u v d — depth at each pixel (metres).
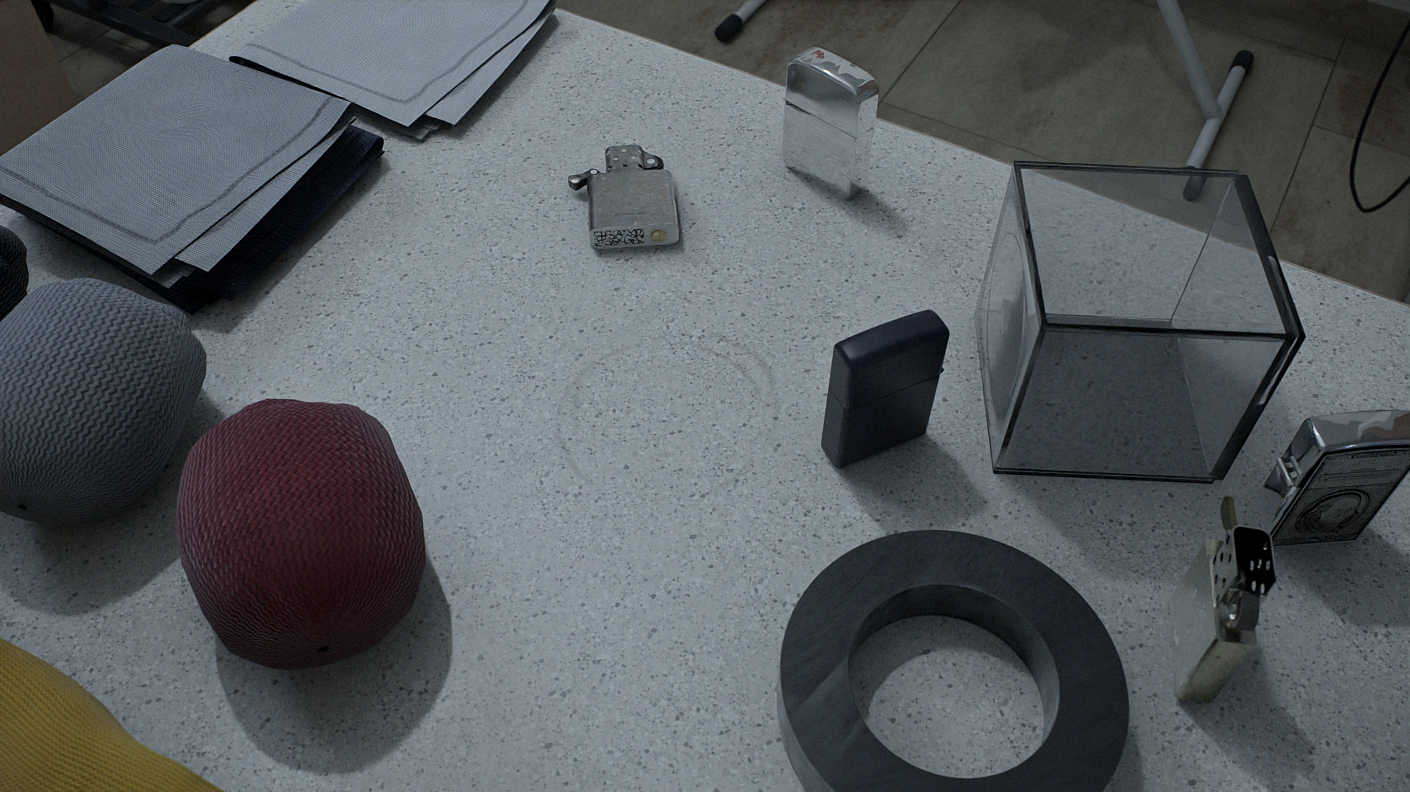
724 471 0.413
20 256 0.440
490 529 0.397
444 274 0.474
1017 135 1.798
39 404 0.358
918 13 2.006
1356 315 0.462
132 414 0.373
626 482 0.410
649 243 0.484
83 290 0.384
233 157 0.483
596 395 0.435
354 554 0.332
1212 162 1.760
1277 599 0.381
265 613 0.326
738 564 0.389
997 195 0.506
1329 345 0.452
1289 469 0.370
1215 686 0.347
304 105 0.501
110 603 0.379
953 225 0.494
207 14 2.001
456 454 0.417
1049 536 0.396
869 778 0.323
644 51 0.572
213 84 0.515
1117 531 0.398
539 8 0.576
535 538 0.395
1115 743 0.329
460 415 0.428
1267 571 0.327
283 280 0.472
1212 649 0.333
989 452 0.419
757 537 0.396
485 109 0.543
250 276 0.463
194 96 0.510
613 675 0.364
